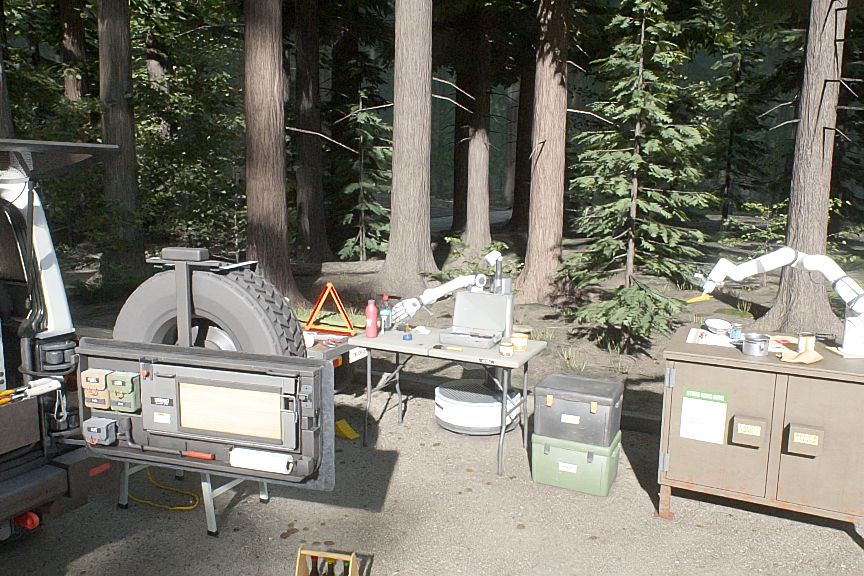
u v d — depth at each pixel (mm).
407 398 5794
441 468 4414
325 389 2540
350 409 5502
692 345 3773
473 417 4879
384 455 4612
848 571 3341
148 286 2761
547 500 4010
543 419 4164
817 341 3917
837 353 3621
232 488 4099
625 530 3685
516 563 3353
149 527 3640
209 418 2574
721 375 3578
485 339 4422
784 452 3497
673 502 4014
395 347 4496
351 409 5502
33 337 2835
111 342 2768
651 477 4343
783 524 3782
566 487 4163
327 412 2552
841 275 3588
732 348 3721
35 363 2855
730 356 3552
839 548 3548
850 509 3402
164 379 2617
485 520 3765
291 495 4021
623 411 5221
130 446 2748
